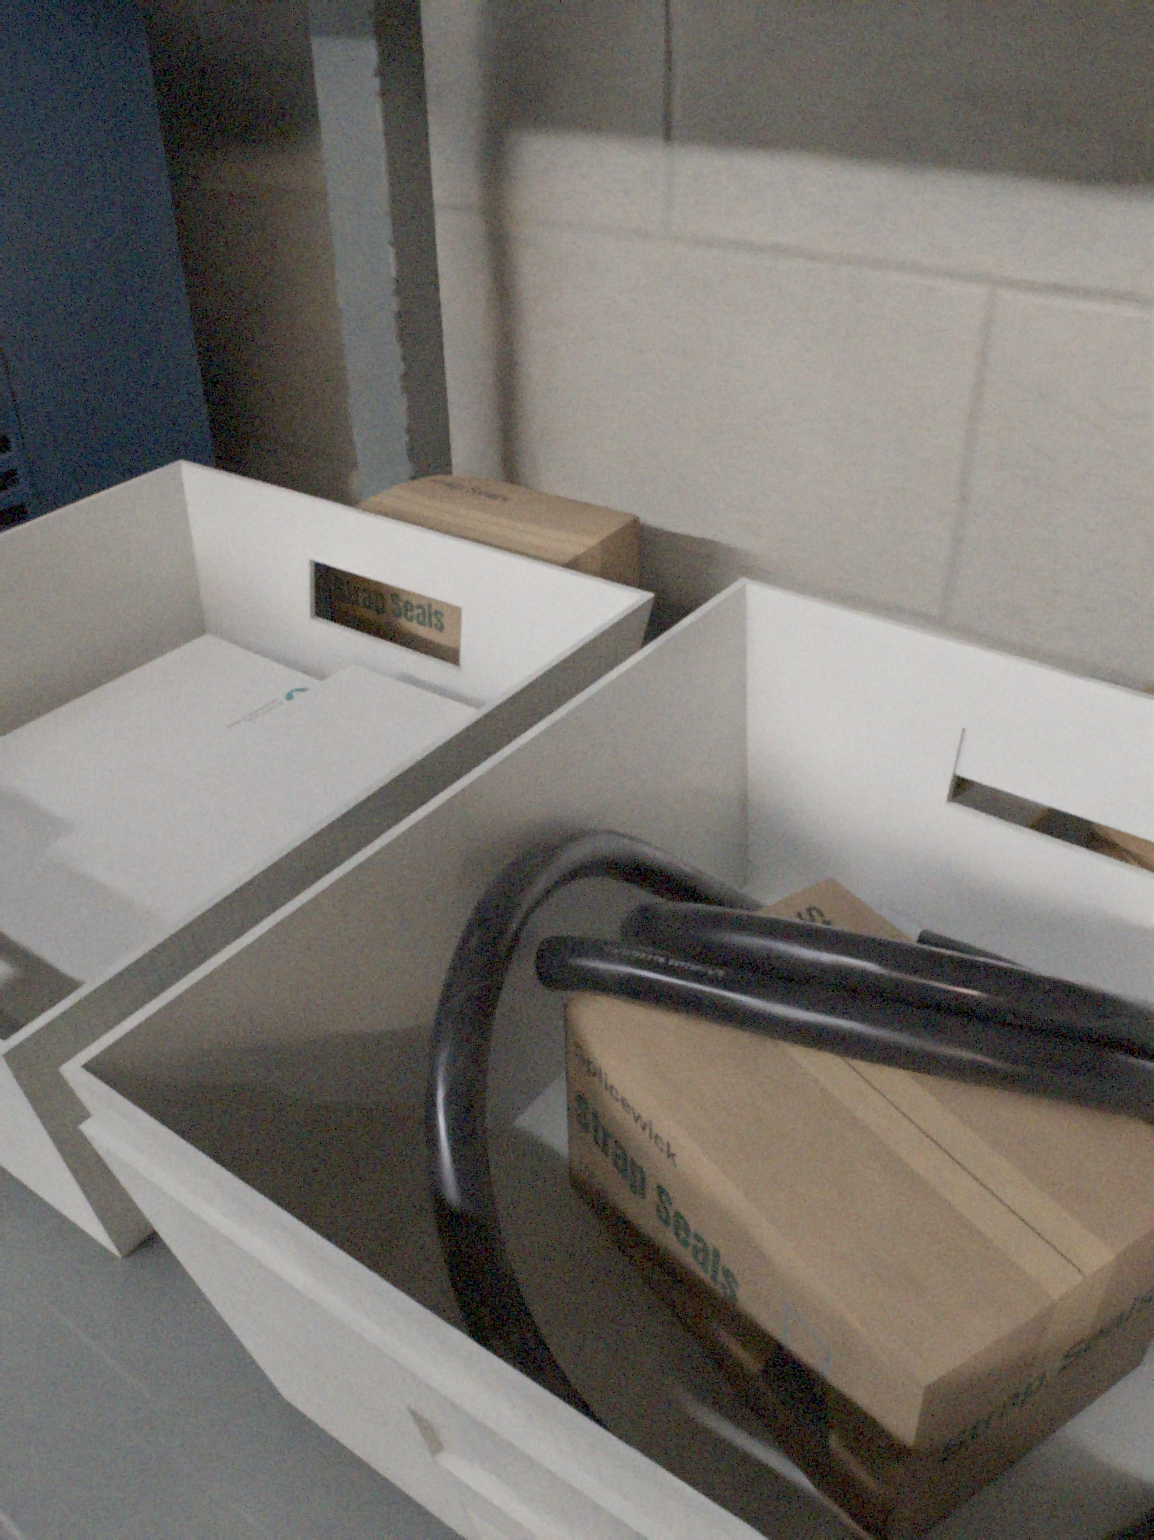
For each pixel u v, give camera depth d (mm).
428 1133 340
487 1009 355
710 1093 353
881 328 728
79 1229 447
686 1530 229
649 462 868
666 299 802
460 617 712
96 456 819
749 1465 352
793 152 710
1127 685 739
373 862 376
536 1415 240
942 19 632
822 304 743
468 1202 330
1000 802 582
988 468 729
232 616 712
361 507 755
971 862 496
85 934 468
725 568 871
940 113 654
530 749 425
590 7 740
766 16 683
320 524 650
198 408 872
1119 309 648
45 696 655
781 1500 343
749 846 555
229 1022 343
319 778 549
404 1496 369
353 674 621
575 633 580
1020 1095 349
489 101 809
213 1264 324
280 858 408
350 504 1066
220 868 499
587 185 797
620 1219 400
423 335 788
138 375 825
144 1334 414
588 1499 243
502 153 822
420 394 803
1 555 623
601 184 791
